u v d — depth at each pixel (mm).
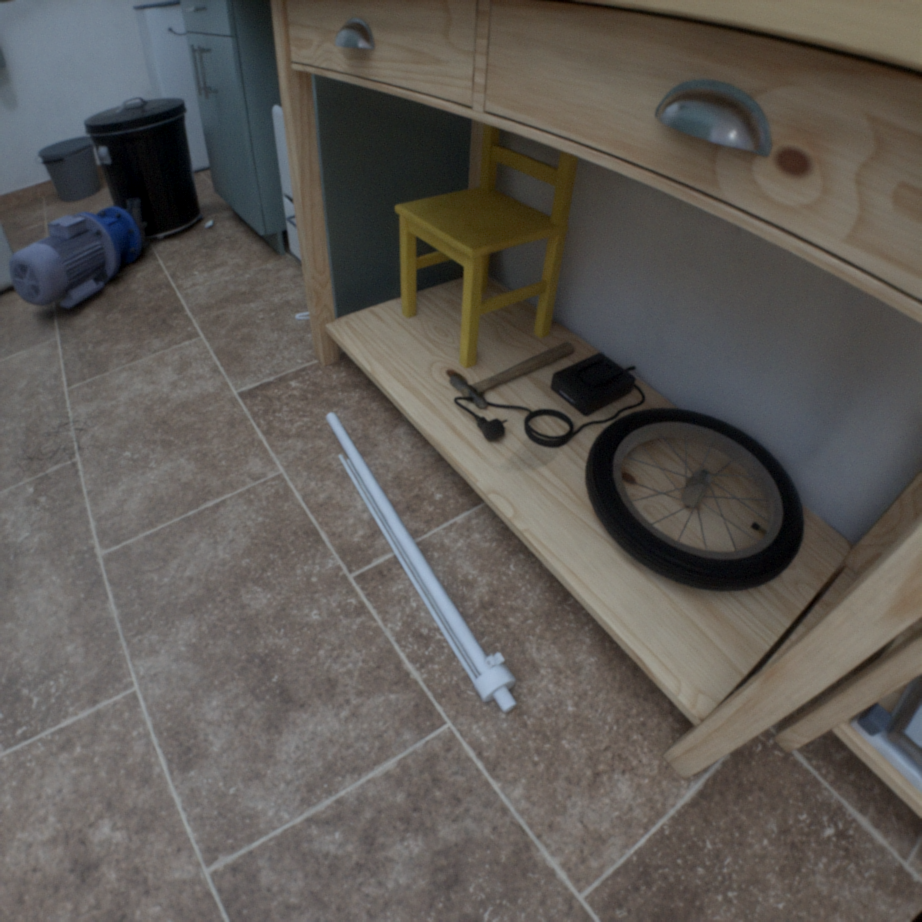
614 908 591
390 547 994
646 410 994
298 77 895
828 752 717
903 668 515
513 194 1329
